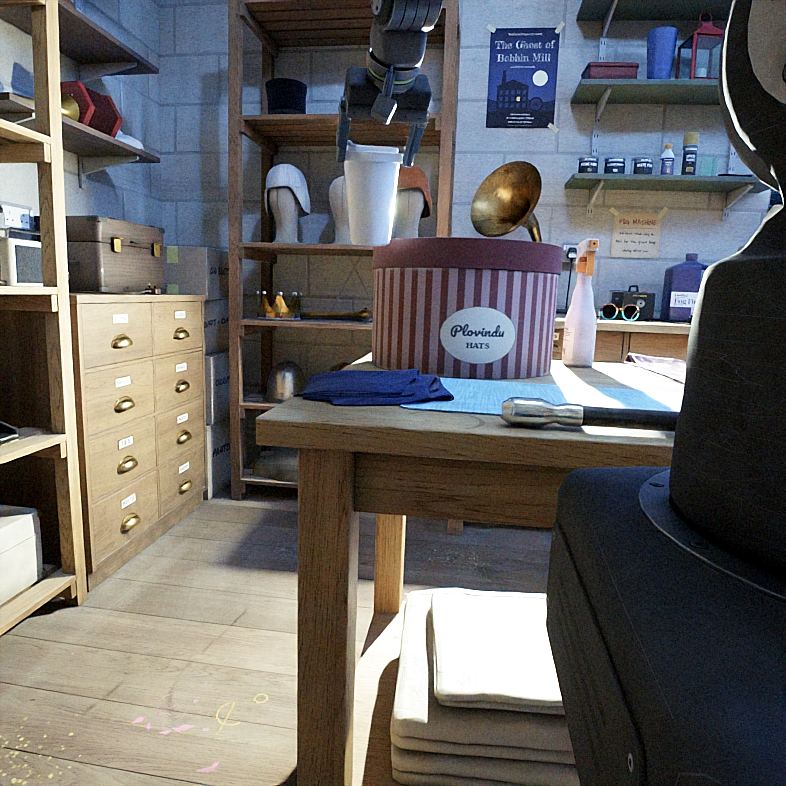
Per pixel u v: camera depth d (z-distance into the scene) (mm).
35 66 1399
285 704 1284
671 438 554
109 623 1564
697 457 192
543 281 931
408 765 812
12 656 1400
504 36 2454
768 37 174
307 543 637
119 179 2440
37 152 1411
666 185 2335
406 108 761
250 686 1338
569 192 2522
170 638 1510
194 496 2344
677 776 108
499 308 897
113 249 1977
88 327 1622
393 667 1090
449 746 802
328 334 2779
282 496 2599
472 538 2220
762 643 131
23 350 1612
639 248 2514
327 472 620
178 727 1198
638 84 2190
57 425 1551
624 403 727
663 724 118
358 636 1555
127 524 1846
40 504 1686
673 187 2368
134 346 1857
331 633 651
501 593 1108
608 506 219
